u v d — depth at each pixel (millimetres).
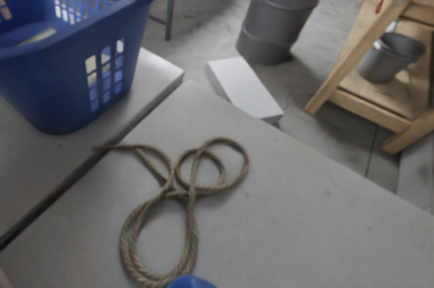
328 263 383
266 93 1676
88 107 490
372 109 1445
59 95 398
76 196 437
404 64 1408
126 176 465
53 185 449
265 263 380
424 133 1327
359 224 424
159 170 468
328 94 1542
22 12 766
